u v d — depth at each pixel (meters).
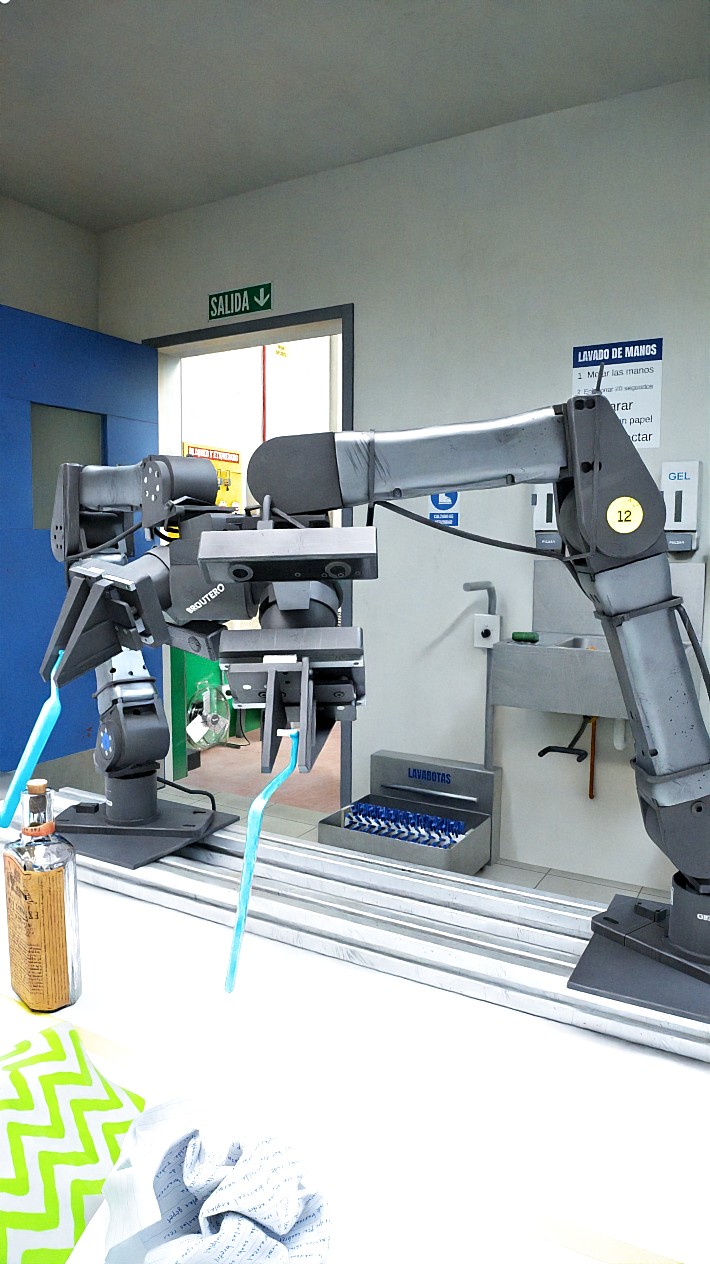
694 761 0.613
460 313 2.951
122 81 2.534
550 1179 0.480
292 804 3.689
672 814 0.619
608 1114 0.537
